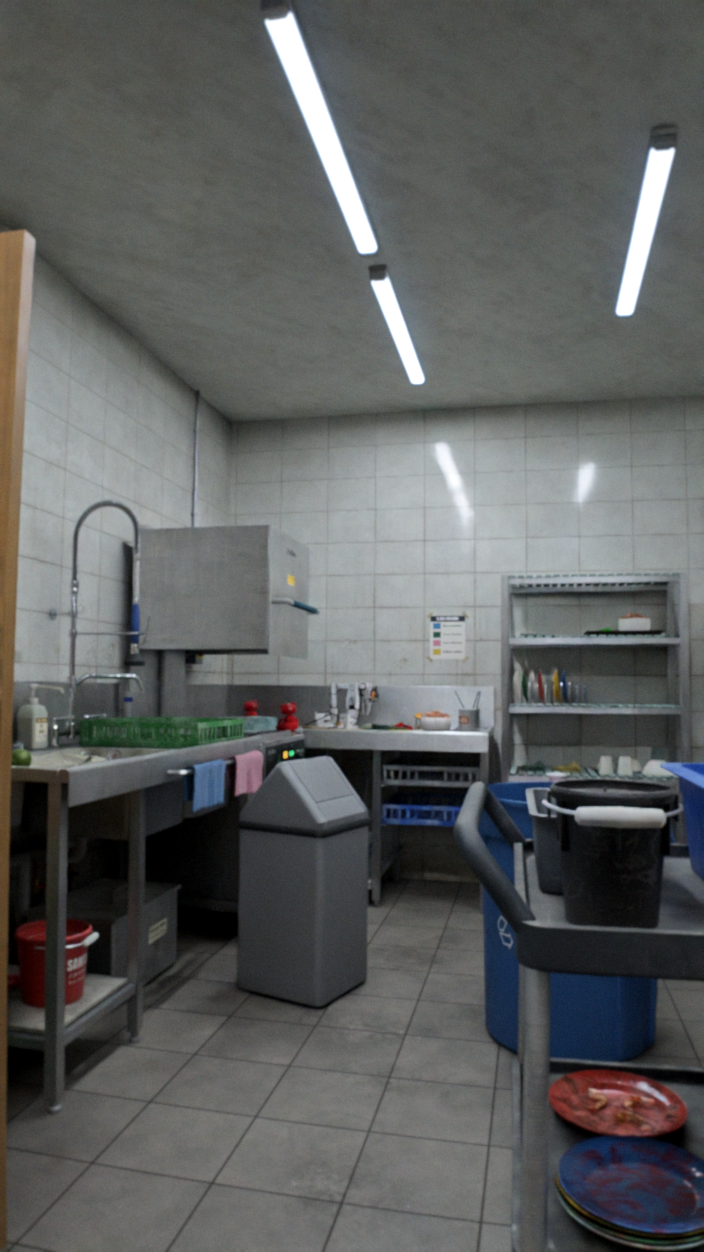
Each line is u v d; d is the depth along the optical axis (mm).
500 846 2507
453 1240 1583
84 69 2138
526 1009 819
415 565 4857
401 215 2847
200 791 2726
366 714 4838
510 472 4772
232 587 3618
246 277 3303
